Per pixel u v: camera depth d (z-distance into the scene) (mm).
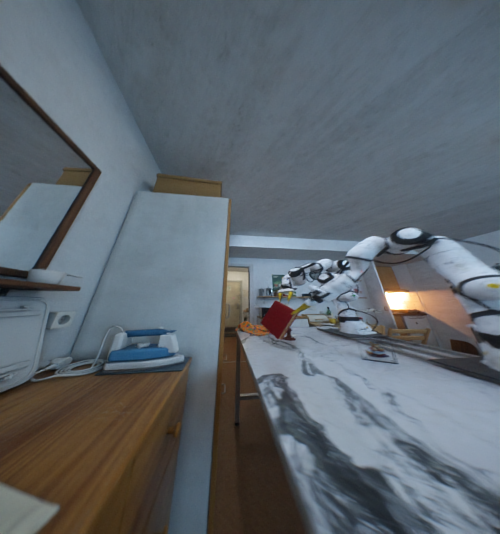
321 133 957
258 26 587
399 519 158
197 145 1032
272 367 532
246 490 709
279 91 767
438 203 1622
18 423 268
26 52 421
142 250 776
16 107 400
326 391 388
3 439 237
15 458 208
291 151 1071
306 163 1162
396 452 230
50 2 468
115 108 741
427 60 668
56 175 498
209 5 546
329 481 192
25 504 158
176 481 482
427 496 177
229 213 939
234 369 1998
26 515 149
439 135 966
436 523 156
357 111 846
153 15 565
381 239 718
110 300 667
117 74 712
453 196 1516
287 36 609
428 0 536
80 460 206
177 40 619
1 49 377
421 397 364
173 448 436
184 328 657
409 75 712
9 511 152
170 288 717
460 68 691
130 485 226
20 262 423
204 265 783
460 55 654
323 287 716
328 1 538
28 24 422
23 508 154
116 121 752
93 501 163
